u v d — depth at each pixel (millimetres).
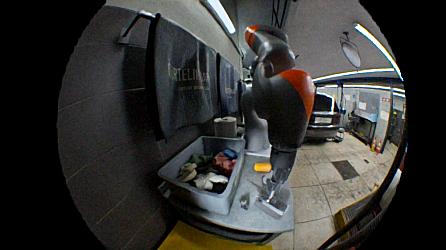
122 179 190
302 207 799
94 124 104
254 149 692
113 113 182
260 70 224
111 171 151
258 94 205
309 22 649
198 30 573
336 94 3482
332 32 572
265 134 702
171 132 287
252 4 1511
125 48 155
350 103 2420
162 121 243
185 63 331
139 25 154
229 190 254
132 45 179
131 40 162
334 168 1205
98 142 118
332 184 913
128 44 159
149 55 202
